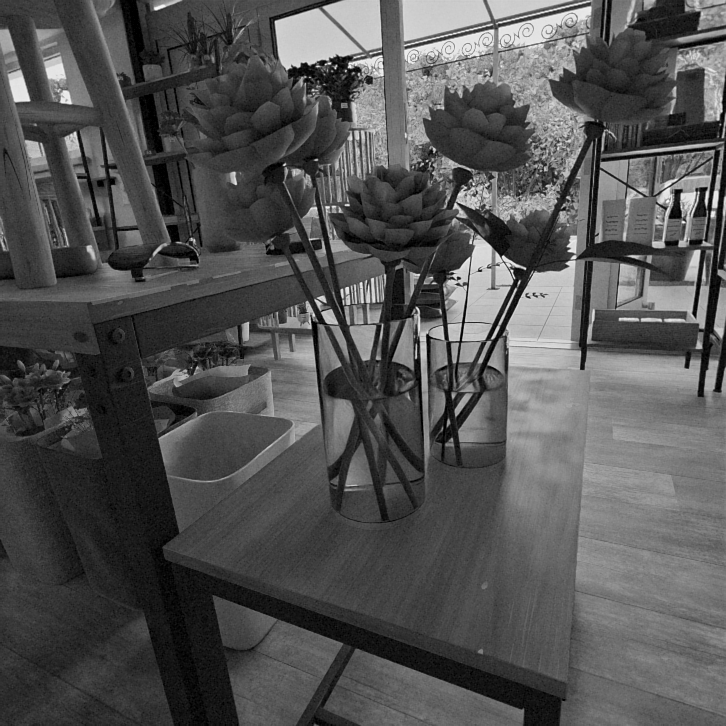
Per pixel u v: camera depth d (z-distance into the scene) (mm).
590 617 961
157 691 874
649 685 819
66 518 1061
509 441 656
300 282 474
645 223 1987
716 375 1973
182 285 500
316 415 2048
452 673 370
